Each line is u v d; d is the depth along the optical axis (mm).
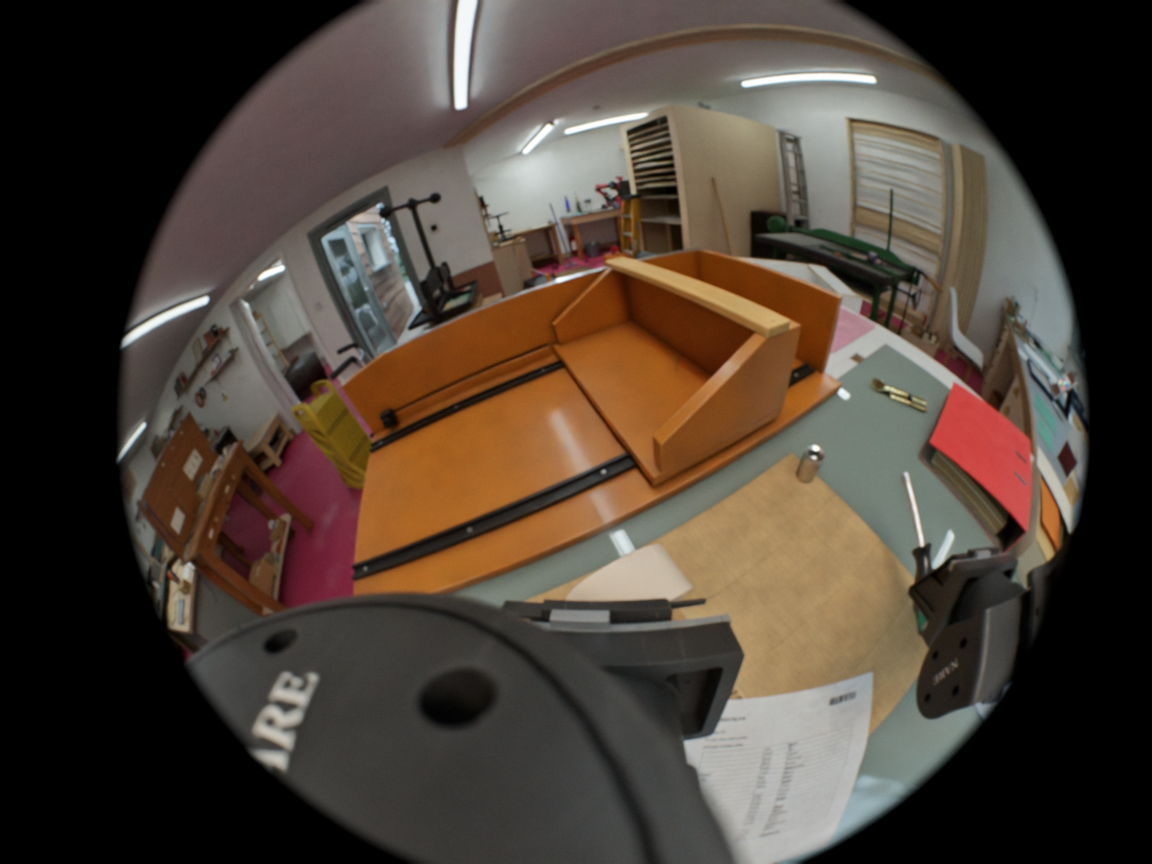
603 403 479
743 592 273
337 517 1530
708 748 152
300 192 1035
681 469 377
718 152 2463
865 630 189
